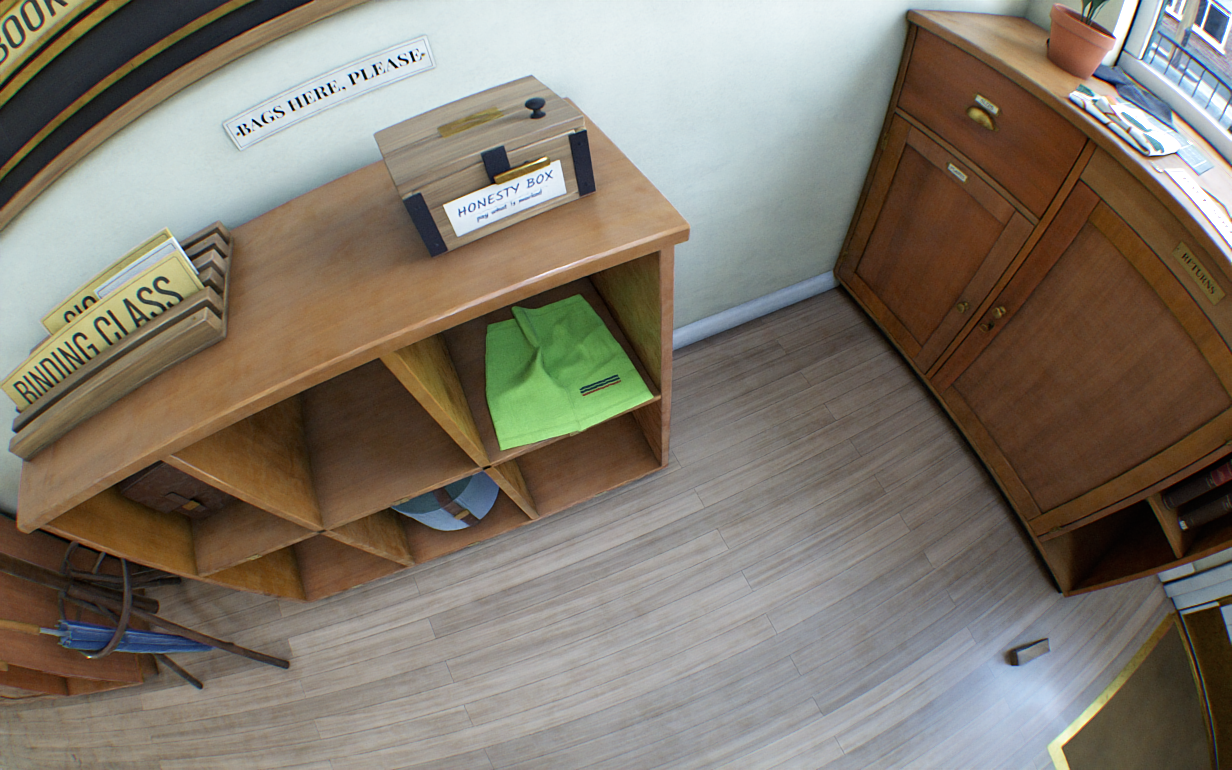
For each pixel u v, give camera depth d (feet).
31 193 1.291
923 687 3.302
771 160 3.406
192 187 1.902
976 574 3.703
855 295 4.913
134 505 2.341
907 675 3.380
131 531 2.219
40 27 0.770
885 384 4.705
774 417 4.649
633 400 3.022
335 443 3.054
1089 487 2.826
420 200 1.596
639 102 2.628
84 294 1.675
